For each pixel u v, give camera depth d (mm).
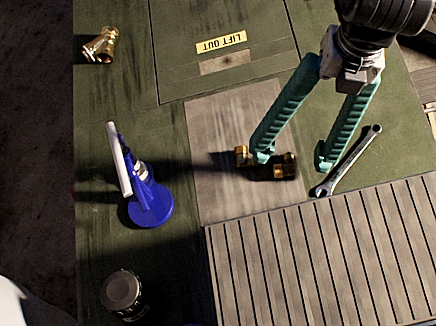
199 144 1214
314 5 1315
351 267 881
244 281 913
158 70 1335
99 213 1195
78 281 1134
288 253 917
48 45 2268
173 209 1158
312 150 1145
